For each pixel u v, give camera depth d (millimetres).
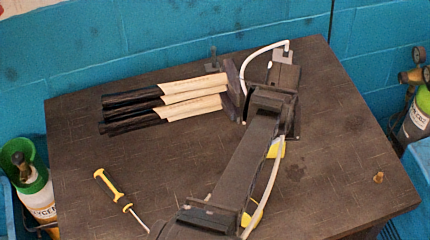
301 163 1065
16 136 1319
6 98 1187
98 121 1149
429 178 1241
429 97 1321
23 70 1133
